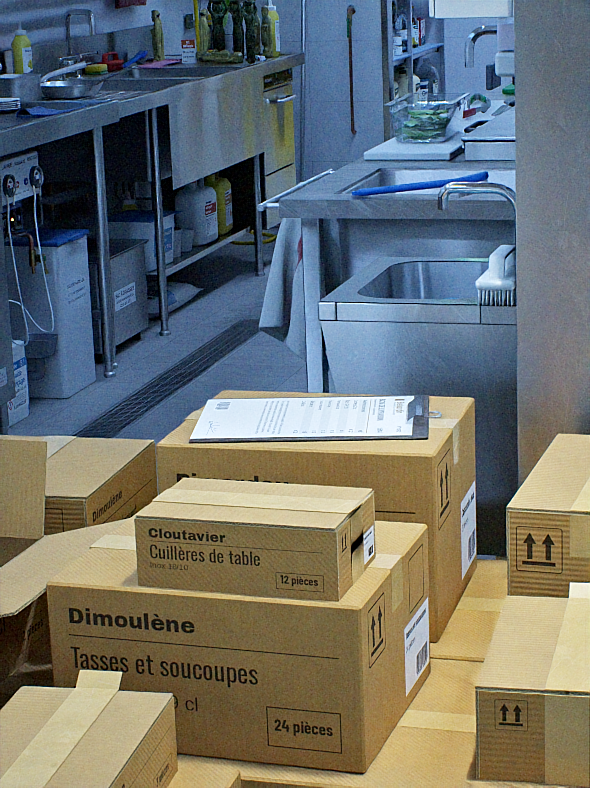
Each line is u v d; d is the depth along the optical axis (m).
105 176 6.975
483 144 4.515
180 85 6.884
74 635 2.176
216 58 8.064
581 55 2.642
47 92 6.616
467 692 2.316
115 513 2.710
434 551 2.444
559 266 2.725
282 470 2.471
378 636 2.131
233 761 2.149
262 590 2.098
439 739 2.186
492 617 2.560
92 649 2.173
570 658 2.120
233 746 2.146
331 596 2.073
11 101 6.168
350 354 2.925
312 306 4.085
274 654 2.100
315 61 9.369
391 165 4.505
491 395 2.878
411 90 13.019
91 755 1.859
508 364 2.858
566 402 2.772
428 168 4.436
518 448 2.810
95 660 2.176
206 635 2.122
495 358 2.862
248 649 2.109
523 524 2.379
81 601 2.162
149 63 8.127
